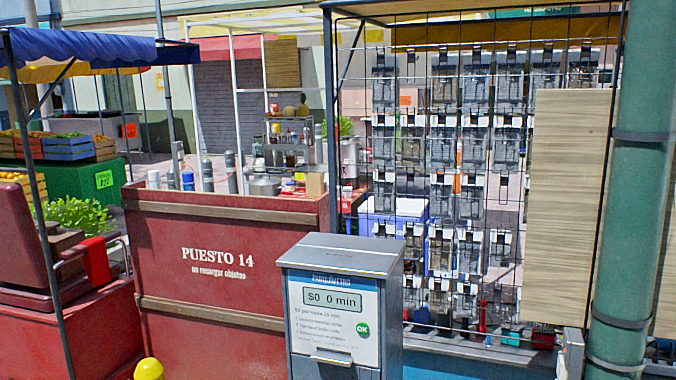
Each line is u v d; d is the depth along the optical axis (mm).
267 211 1903
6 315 2179
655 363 1535
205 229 2052
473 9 1416
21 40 1705
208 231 2049
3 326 2209
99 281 2236
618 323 1246
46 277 2081
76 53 1928
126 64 2974
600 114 1271
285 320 1161
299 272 1112
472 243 1603
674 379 1508
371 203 3947
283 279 1133
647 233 1175
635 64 1114
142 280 2258
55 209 3218
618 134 1169
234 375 2207
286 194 4068
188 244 2106
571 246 1381
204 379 2281
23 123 1810
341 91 9494
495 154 1534
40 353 2161
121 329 2405
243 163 4883
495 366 1714
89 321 2209
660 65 1080
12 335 2202
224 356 2199
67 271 2250
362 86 4261
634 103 1129
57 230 2338
